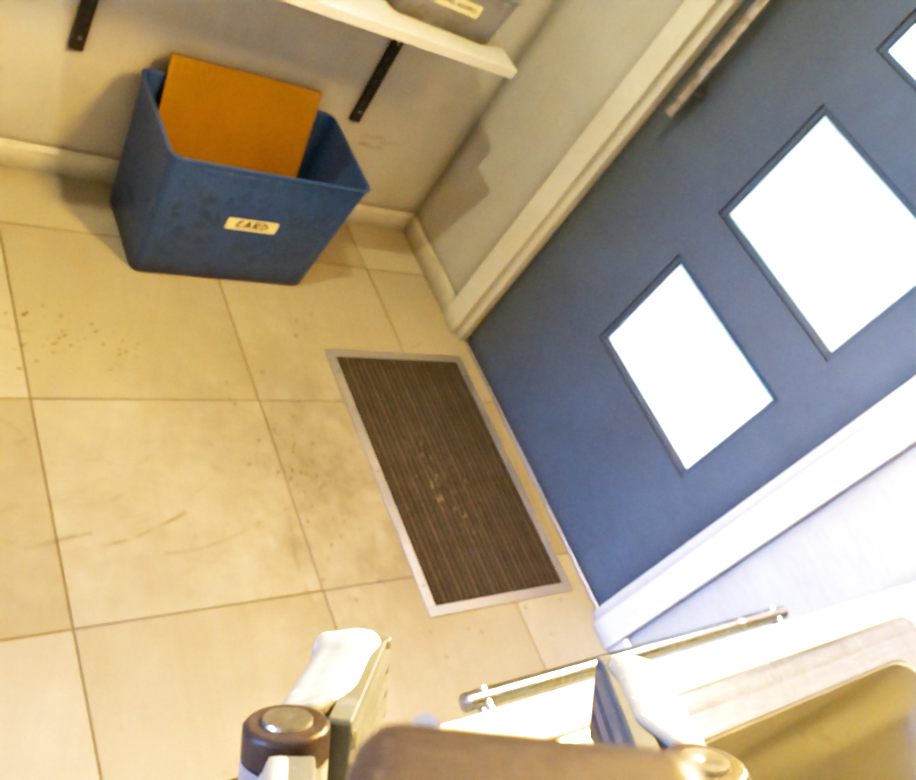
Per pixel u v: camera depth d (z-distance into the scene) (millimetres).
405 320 2311
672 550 1865
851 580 1545
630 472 1954
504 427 2258
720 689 703
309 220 1961
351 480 1860
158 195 1741
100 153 1961
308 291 2170
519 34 2148
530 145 2178
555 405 2134
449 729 56
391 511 1860
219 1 1775
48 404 1580
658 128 1903
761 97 1712
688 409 1857
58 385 1615
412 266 2486
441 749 53
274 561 1633
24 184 1877
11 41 1677
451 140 2356
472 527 1962
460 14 1732
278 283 2116
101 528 1488
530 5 2088
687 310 1861
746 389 1751
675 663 700
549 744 55
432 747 53
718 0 1752
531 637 1864
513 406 2249
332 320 2151
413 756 52
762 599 1677
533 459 2191
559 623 1932
